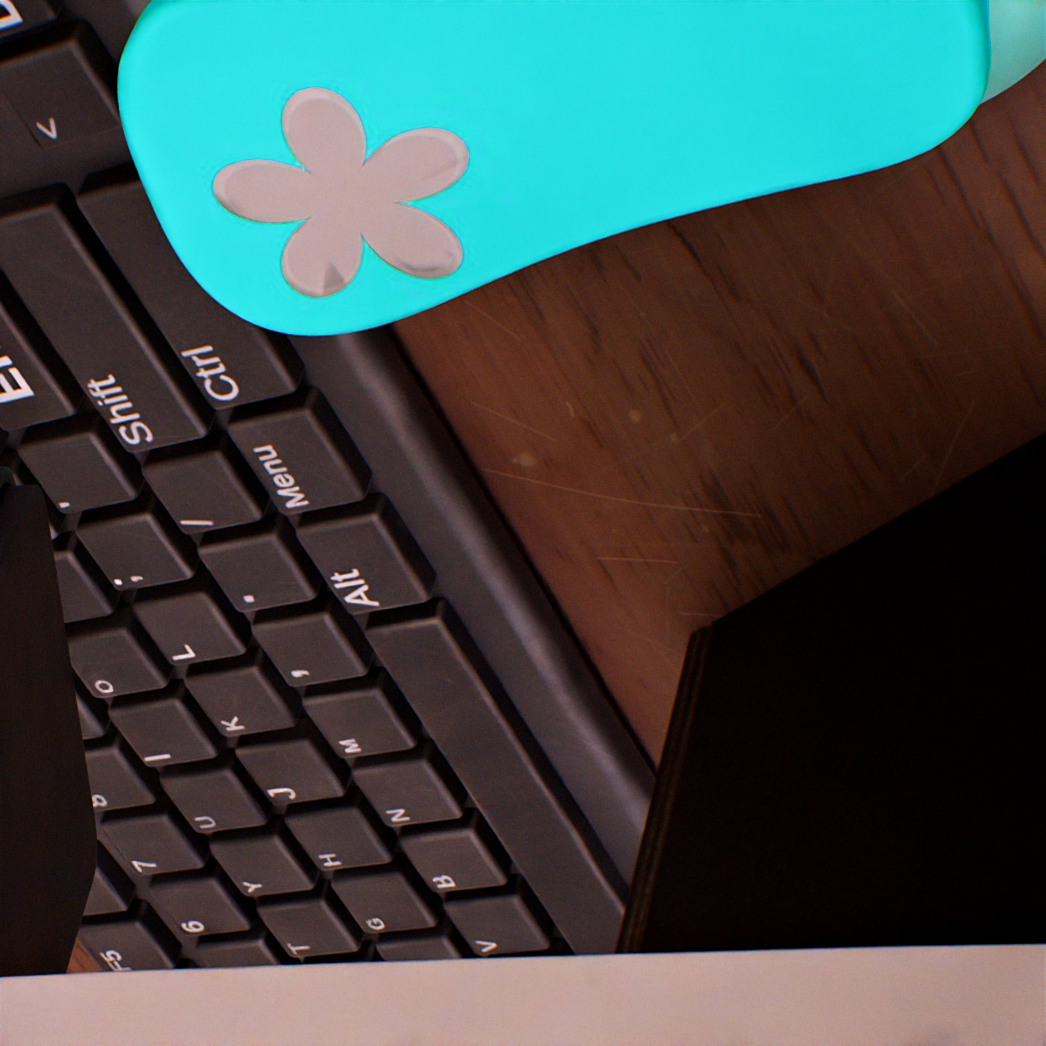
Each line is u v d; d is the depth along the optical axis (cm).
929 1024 11.4
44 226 44.0
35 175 44.1
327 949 56.1
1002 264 41.9
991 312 42.6
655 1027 11.6
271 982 12.4
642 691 50.9
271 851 54.3
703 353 44.7
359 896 54.5
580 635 50.3
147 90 33.9
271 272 35.5
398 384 45.7
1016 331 42.7
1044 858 37.8
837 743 43.5
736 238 42.9
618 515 47.9
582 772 51.0
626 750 50.9
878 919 40.0
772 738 45.2
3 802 17.7
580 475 47.4
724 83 32.5
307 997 12.2
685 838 45.6
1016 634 41.3
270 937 56.9
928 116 32.4
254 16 32.9
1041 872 37.6
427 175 34.1
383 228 34.7
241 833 54.5
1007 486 43.9
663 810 46.7
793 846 42.9
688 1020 11.6
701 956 12.2
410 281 35.3
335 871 54.7
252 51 33.2
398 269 35.2
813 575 47.1
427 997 12.1
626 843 52.1
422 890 54.3
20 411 47.2
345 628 49.3
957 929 38.4
